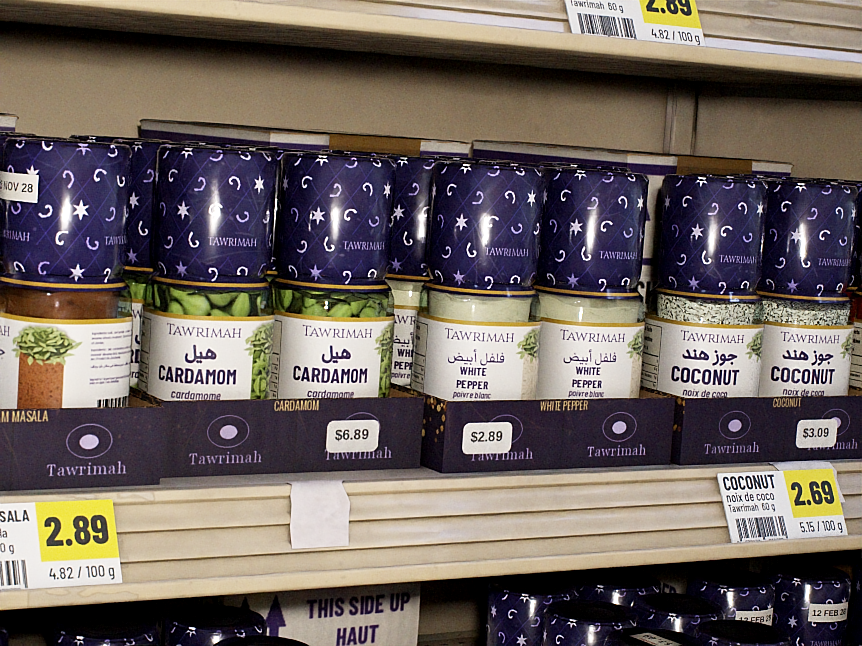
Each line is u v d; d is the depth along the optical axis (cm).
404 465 70.3
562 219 73.4
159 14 59.7
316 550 65.4
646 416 74.2
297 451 68.0
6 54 104.8
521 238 71.1
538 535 69.9
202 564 63.3
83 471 62.9
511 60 111.5
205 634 77.9
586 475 71.9
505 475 70.4
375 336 69.8
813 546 75.5
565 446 72.5
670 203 76.7
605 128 125.2
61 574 60.6
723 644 81.7
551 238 73.8
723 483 74.8
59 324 62.3
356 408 69.0
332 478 67.5
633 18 69.1
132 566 62.1
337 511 66.3
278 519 65.1
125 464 63.6
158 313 66.9
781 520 75.6
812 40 73.5
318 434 68.4
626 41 68.0
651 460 74.6
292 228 69.2
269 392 68.4
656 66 105.0
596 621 83.6
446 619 123.9
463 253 70.8
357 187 68.6
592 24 68.0
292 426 67.8
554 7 67.8
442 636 121.6
